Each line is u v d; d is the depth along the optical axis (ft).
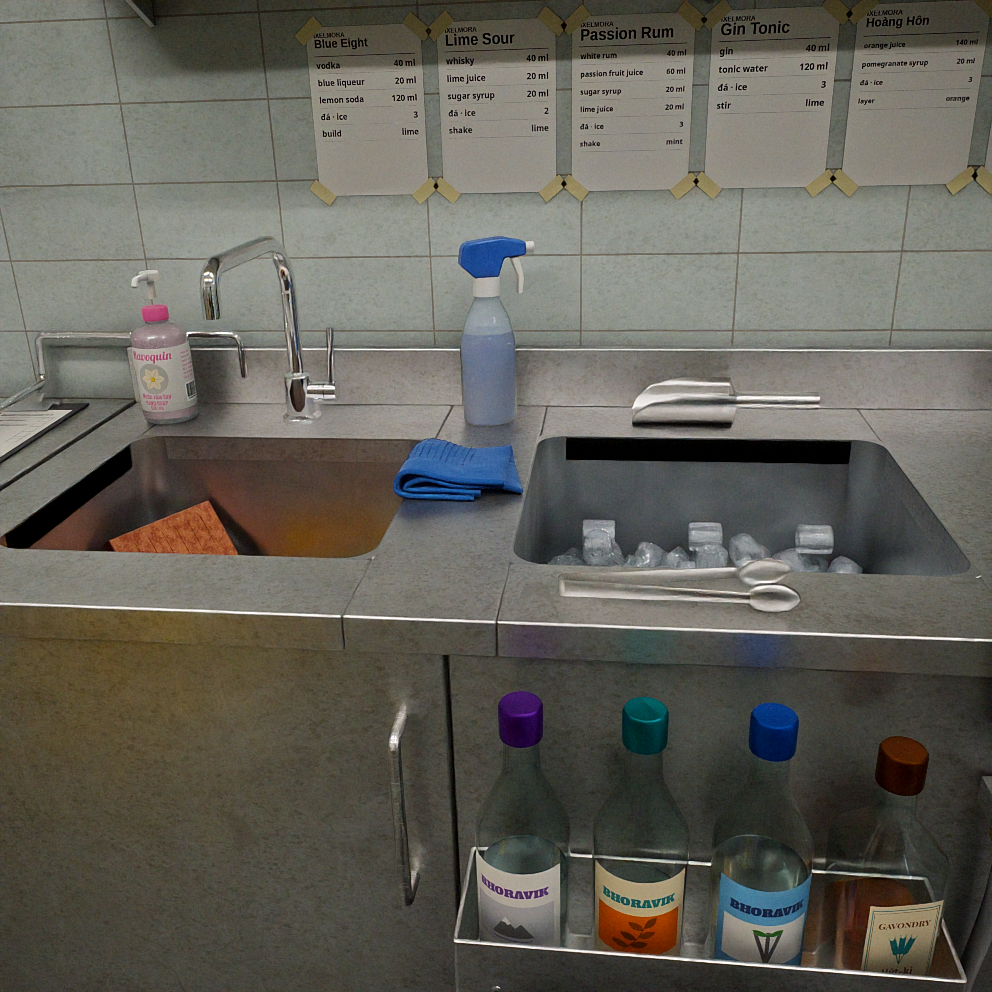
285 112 4.104
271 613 2.697
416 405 4.457
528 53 3.898
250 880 3.131
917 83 3.767
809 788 2.730
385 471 4.097
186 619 2.736
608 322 4.272
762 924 2.521
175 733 2.939
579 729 2.751
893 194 3.931
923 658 2.497
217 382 4.541
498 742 2.803
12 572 2.978
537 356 4.303
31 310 4.590
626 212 4.086
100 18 4.053
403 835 2.807
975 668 2.490
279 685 2.823
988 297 4.036
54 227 4.422
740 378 4.228
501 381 4.082
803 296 4.127
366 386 4.457
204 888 3.170
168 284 4.457
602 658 2.616
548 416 4.248
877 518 3.865
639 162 4.002
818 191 3.958
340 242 4.285
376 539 4.225
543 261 4.207
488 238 3.939
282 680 2.815
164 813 3.067
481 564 2.933
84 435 4.253
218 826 3.060
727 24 3.771
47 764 3.050
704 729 2.699
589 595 2.710
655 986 2.585
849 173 3.919
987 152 3.828
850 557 4.041
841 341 4.178
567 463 4.051
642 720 2.425
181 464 4.205
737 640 2.544
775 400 4.001
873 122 3.838
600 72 3.892
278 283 4.391
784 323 4.179
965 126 3.803
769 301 4.152
